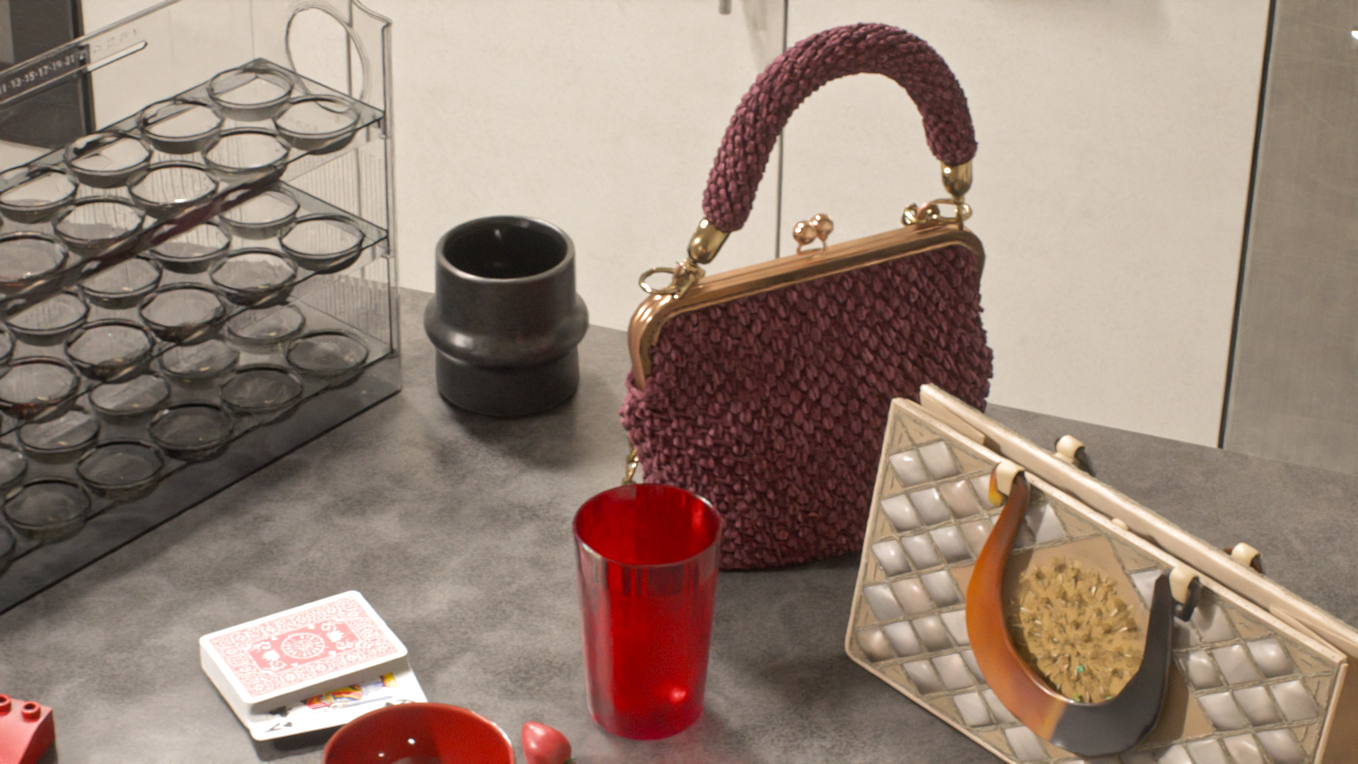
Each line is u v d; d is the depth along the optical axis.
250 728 1.634
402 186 3.375
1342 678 1.466
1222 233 3.083
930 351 1.761
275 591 1.746
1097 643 1.568
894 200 3.186
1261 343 3.120
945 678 1.652
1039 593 1.590
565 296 1.869
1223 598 1.508
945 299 1.768
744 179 1.649
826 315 1.725
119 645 1.704
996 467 1.585
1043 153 3.105
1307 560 1.783
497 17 3.234
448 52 3.274
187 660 1.695
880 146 3.161
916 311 1.754
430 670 1.691
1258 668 1.500
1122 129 3.064
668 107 3.220
